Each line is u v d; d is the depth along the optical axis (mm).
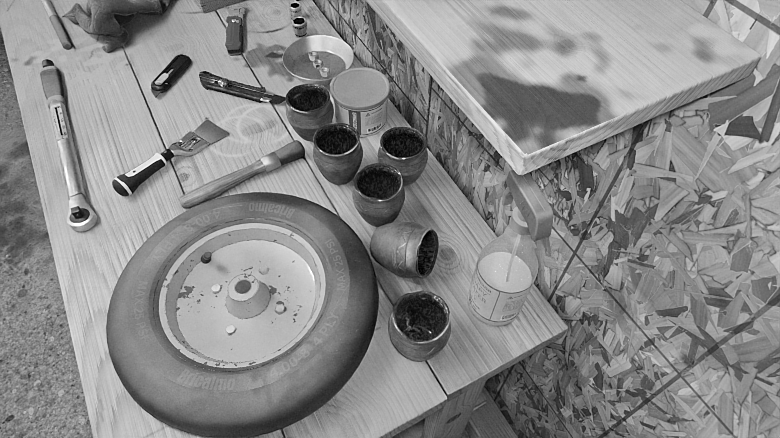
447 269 896
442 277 886
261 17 1287
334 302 755
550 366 995
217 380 686
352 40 1255
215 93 1129
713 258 567
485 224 952
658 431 773
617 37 450
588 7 474
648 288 674
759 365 569
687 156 547
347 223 944
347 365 723
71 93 1115
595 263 751
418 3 471
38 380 1651
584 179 703
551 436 1113
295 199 866
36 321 1762
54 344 1718
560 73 421
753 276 533
